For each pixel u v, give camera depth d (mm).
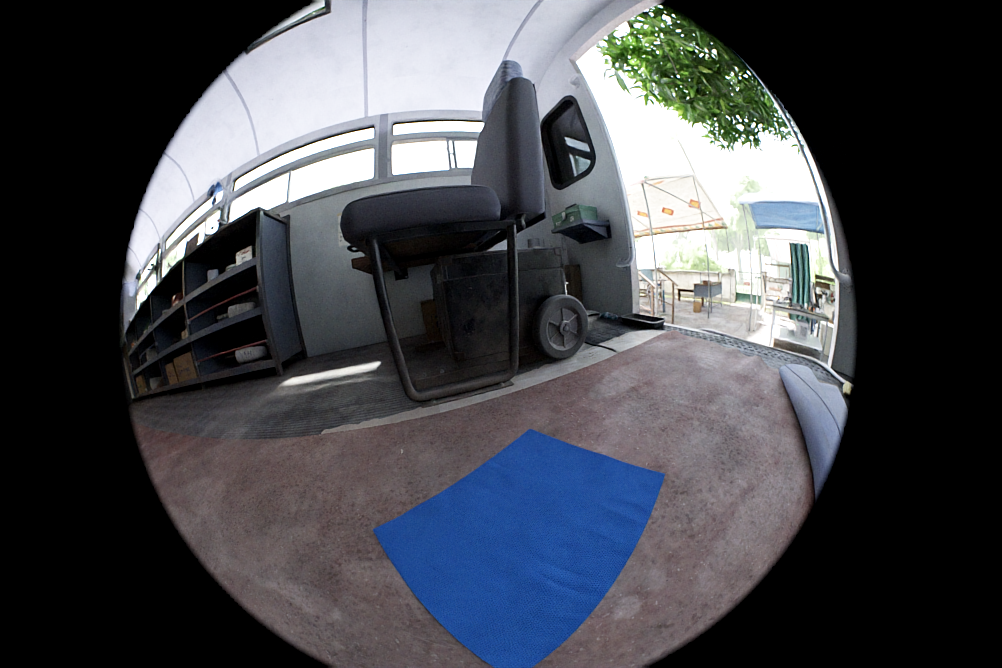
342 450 336
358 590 93
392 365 831
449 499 240
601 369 545
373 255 416
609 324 980
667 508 149
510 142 466
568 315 638
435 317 1084
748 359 334
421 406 492
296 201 938
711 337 570
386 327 452
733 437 184
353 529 176
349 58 452
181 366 477
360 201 389
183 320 613
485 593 110
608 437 307
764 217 2226
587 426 347
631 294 996
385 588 105
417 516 210
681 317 4230
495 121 543
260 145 644
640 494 185
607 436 310
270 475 225
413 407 504
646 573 85
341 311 1180
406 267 1227
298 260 1031
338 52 358
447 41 561
